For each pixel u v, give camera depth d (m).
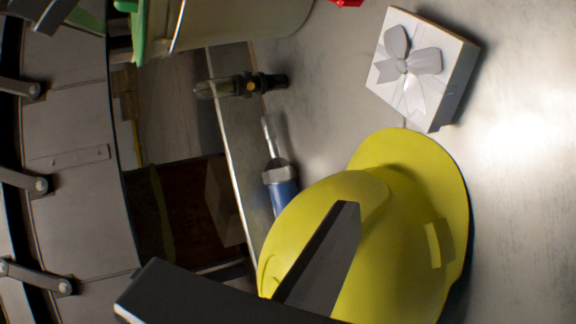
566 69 0.176
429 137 0.317
